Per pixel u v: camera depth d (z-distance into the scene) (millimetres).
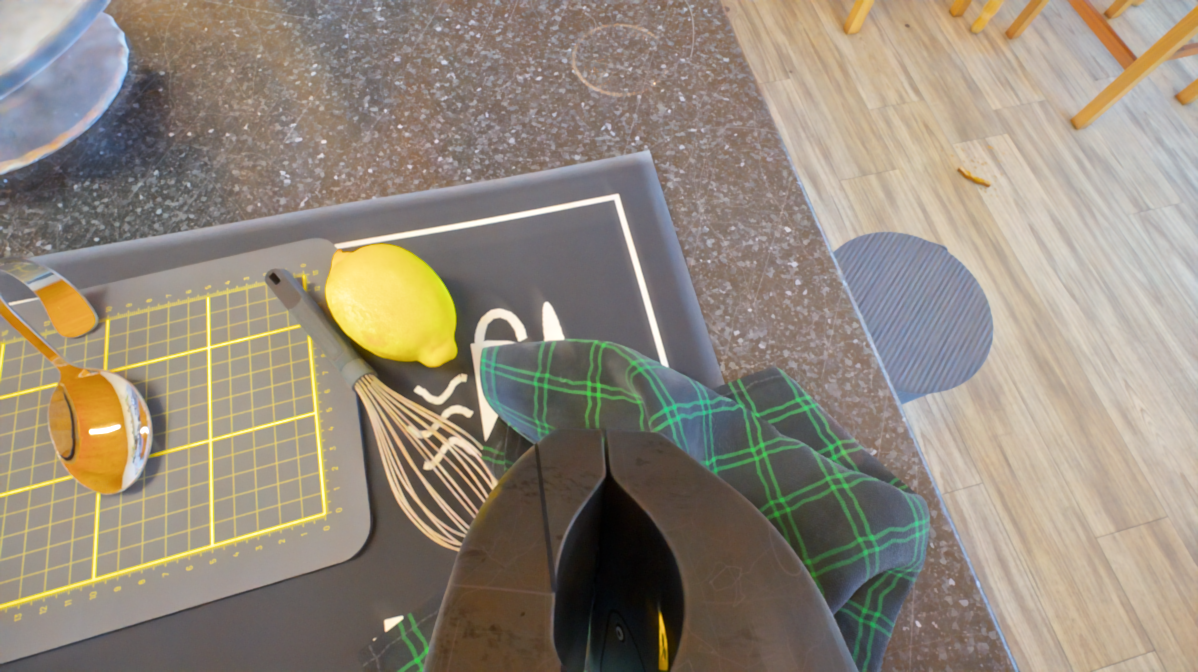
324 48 356
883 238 978
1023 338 1289
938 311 928
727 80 356
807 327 292
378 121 335
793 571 90
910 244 975
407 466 256
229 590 231
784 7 1682
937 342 908
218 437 255
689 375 277
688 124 341
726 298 297
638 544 108
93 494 244
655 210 313
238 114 333
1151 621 1070
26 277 259
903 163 1471
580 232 306
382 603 234
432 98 343
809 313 295
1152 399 1242
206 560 235
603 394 266
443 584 238
